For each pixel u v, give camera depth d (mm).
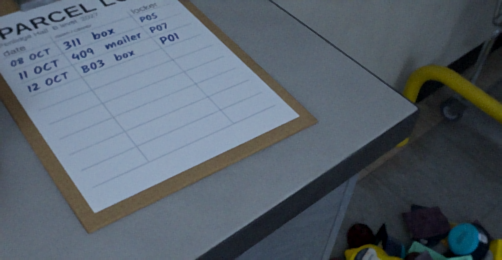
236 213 502
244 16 686
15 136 531
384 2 1450
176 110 569
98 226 475
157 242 475
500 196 1784
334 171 552
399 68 1751
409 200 1737
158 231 482
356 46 1487
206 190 515
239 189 519
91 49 614
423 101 2033
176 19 662
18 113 545
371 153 591
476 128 1973
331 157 555
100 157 521
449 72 1636
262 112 579
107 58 607
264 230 523
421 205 1729
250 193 518
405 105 614
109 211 485
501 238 1679
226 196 513
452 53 1981
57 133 534
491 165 1867
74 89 573
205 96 586
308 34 676
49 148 522
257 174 532
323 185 554
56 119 545
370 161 603
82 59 602
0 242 458
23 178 501
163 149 535
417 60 1809
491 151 1908
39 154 516
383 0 1441
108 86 581
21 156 517
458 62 2063
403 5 1529
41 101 558
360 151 567
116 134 540
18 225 470
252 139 555
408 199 1739
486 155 1894
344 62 650
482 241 1546
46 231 470
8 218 474
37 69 586
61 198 492
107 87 579
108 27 641
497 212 1741
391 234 1650
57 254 457
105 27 640
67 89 572
